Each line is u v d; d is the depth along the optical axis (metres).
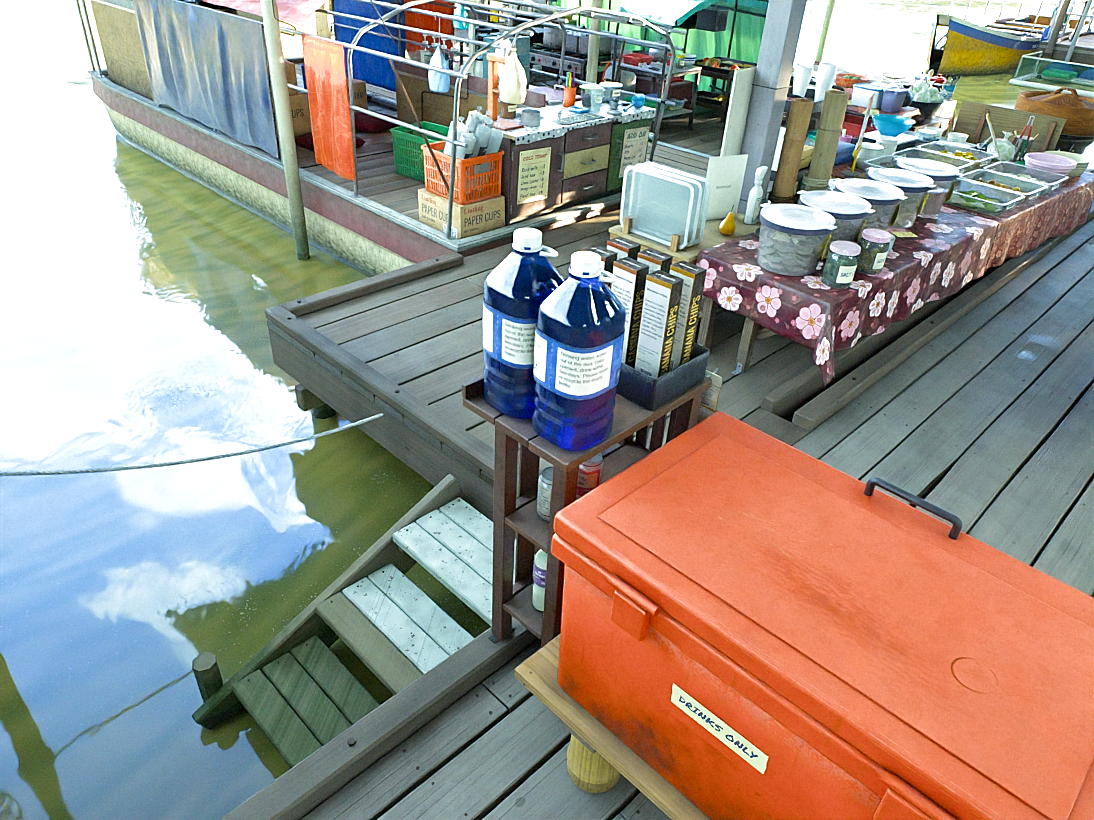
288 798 1.601
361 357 3.233
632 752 1.505
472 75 5.365
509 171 4.356
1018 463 2.813
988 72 13.234
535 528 1.705
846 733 1.058
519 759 1.750
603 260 1.626
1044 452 2.881
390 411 2.946
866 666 1.116
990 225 3.616
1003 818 0.939
